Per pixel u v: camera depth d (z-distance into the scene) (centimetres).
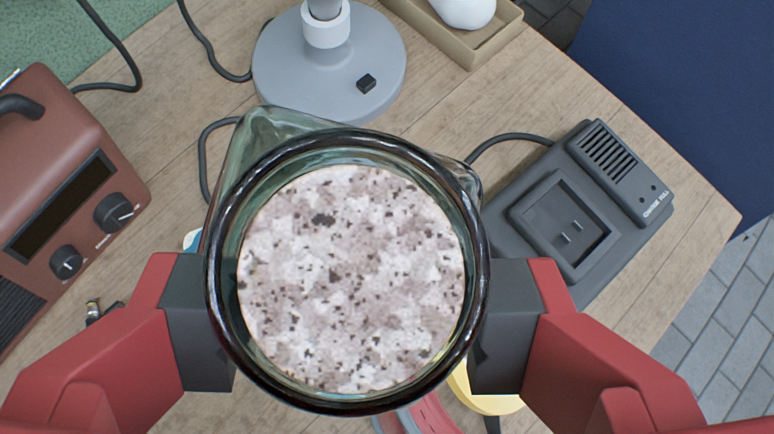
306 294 6.8
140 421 8.4
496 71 58.9
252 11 60.2
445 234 7.0
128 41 58.4
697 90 88.9
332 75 54.4
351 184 6.9
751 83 78.9
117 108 55.5
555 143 52.4
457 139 55.9
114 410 7.8
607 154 50.2
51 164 38.1
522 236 48.4
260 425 46.2
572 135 52.2
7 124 39.0
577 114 57.7
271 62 55.1
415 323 6.9
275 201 6.8
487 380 9.5
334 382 6.8
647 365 7.7
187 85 56.7
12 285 41.1
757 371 139.5
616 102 58.5
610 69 102.0
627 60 97.1
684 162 56.6
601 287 47.6
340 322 6.8
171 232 51.4
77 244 45.3
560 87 58.7
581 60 106.4
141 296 8.6
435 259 6.9
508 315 8.8
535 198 48.1
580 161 50.4
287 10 57.8
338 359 6.8
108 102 55.7
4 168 37.7
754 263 150.2
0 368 46.0
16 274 40.4
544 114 57.4
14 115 39.3
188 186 53.0
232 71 57.4
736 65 79.0
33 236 39.5
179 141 54.5
